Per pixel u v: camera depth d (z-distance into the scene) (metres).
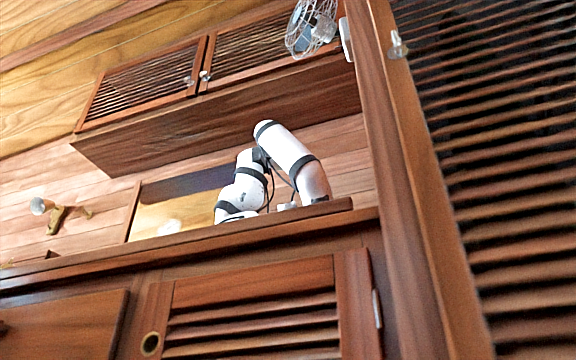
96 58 1.793
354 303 0.550
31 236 1.722
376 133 0.551
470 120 0.495
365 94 0.604
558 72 0.478
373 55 0.650
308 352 0.541
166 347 0.624
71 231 1.645
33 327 0.736
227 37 1.672
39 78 1.855
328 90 1.361
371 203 1.211
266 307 0.598
